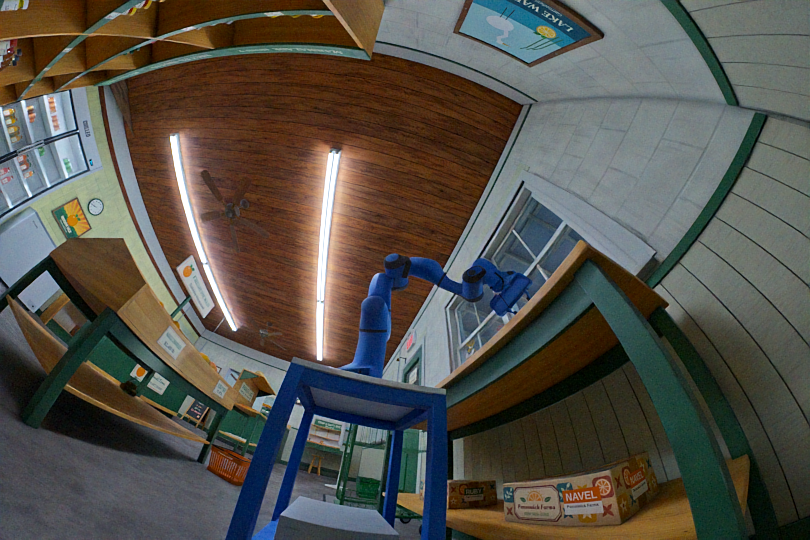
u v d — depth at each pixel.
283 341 4.855
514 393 0.696
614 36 0.224
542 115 1.152
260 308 4.046
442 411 0.429
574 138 0.844
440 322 2.395
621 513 0.110
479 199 2.137
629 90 0.403
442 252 2.656
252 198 2.418
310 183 2.242
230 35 0.619
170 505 0.329
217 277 3.602
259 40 0.686
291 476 0.483
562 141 0.948
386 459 1.017
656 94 0.298
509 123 1.567
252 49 0.675
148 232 2.841
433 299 2.904
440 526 0.237
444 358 1.985
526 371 0.567
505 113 1.514
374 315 0.755
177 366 0.888
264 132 1.855
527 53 0.615
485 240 1.802
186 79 1.322
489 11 0.429
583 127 0.766
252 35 0.658
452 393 0.642
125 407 0.592
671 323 0.276
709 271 0.217
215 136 1.855
